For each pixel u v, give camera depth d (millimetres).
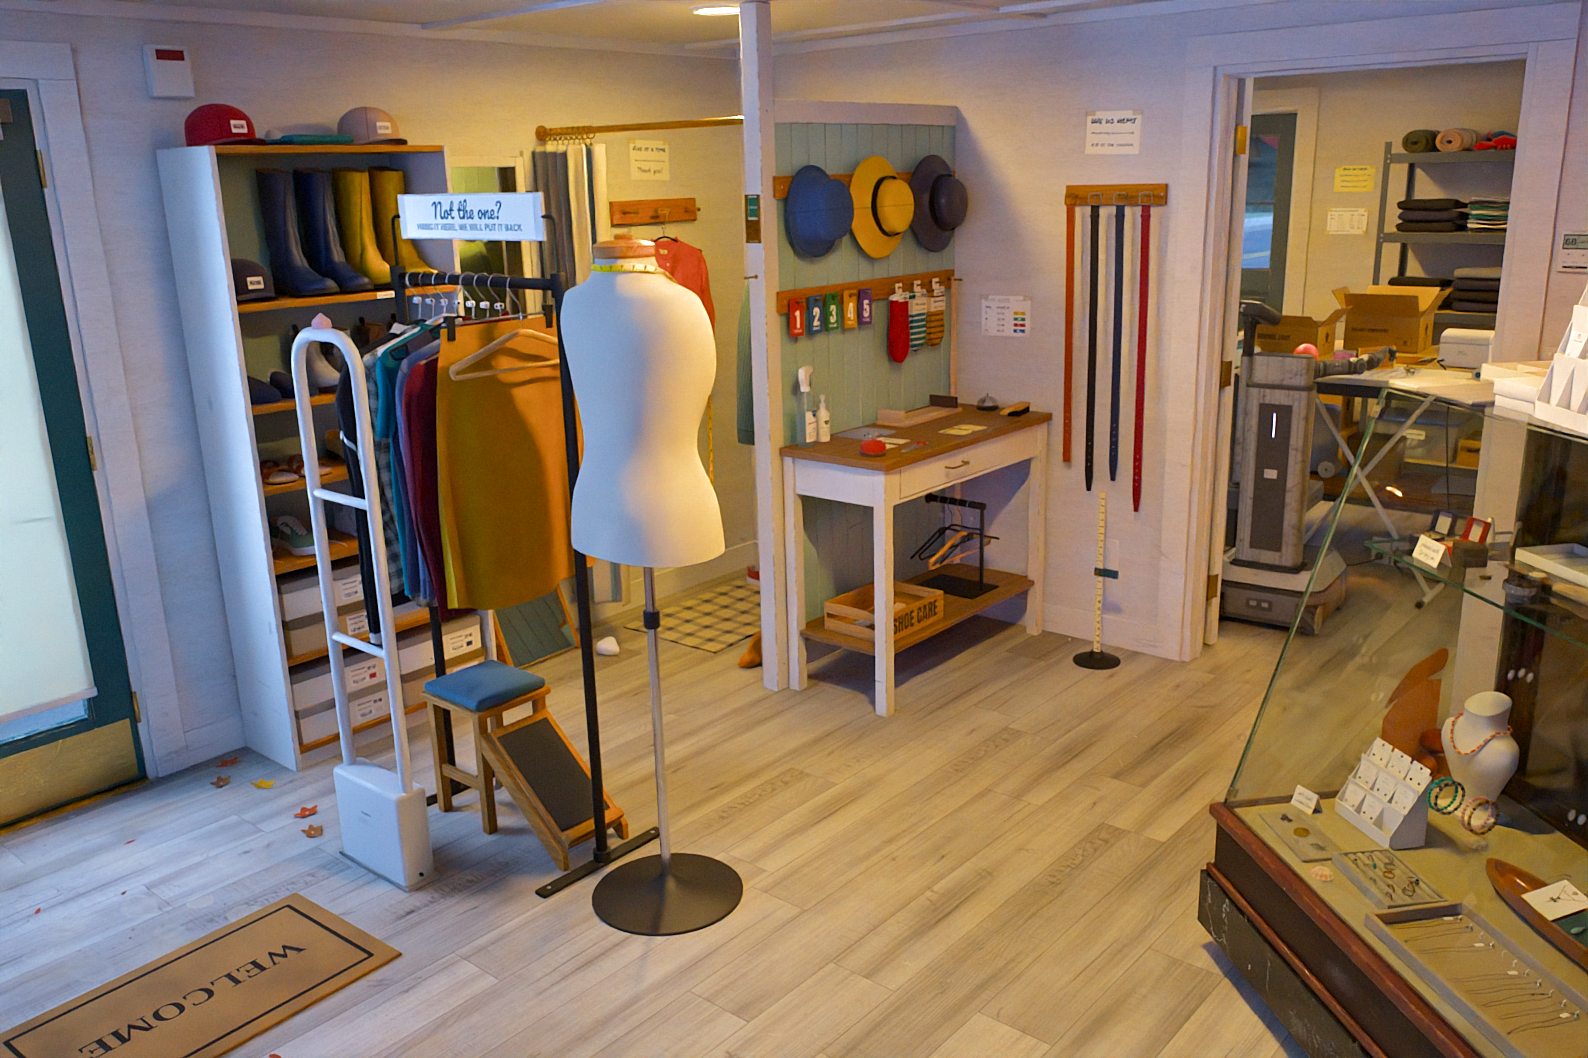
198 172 3535
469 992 2867
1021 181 4659
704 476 2896
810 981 2873
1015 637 4937
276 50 3905
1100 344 4599
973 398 4997
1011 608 5082
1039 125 4564
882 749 4014
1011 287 4781
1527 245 3655
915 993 2821
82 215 3548
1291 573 4841
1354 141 7174
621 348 2749
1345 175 7242
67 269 3556
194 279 3688
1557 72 3518
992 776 3816
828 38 5043
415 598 3434
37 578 3607
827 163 4258
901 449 4197
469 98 4441
